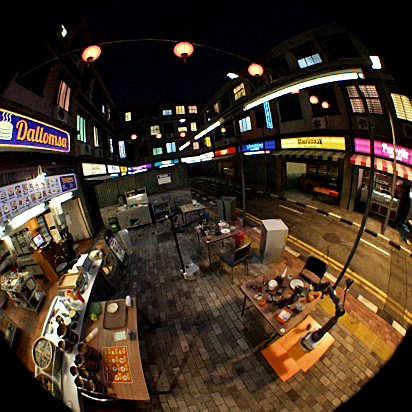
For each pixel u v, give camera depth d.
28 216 1.265
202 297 2.132
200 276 2.637
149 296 2.184
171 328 1.569
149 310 1.879
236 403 0.393
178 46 0.923
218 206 4.611
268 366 0.808
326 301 1.360
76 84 2.068
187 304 2.011
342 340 0.587
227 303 1.949
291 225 3.984
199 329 1.547
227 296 2.088
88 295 1.190
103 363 0.472
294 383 0.417
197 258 3.206
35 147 1.215
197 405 0.409
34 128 0.970
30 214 1.341
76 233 4.263
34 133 1.035
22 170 0.989
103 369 0.408
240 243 3.568
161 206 5.641
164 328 1.563
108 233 2.894
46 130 1.480
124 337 0.831
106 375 0.358
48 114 1.419
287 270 1.518
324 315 1.156
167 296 2.193
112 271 2.404
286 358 0.819
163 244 3.950
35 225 2.107
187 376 0.835
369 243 1.931
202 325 1.609
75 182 3.599
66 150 2.749
